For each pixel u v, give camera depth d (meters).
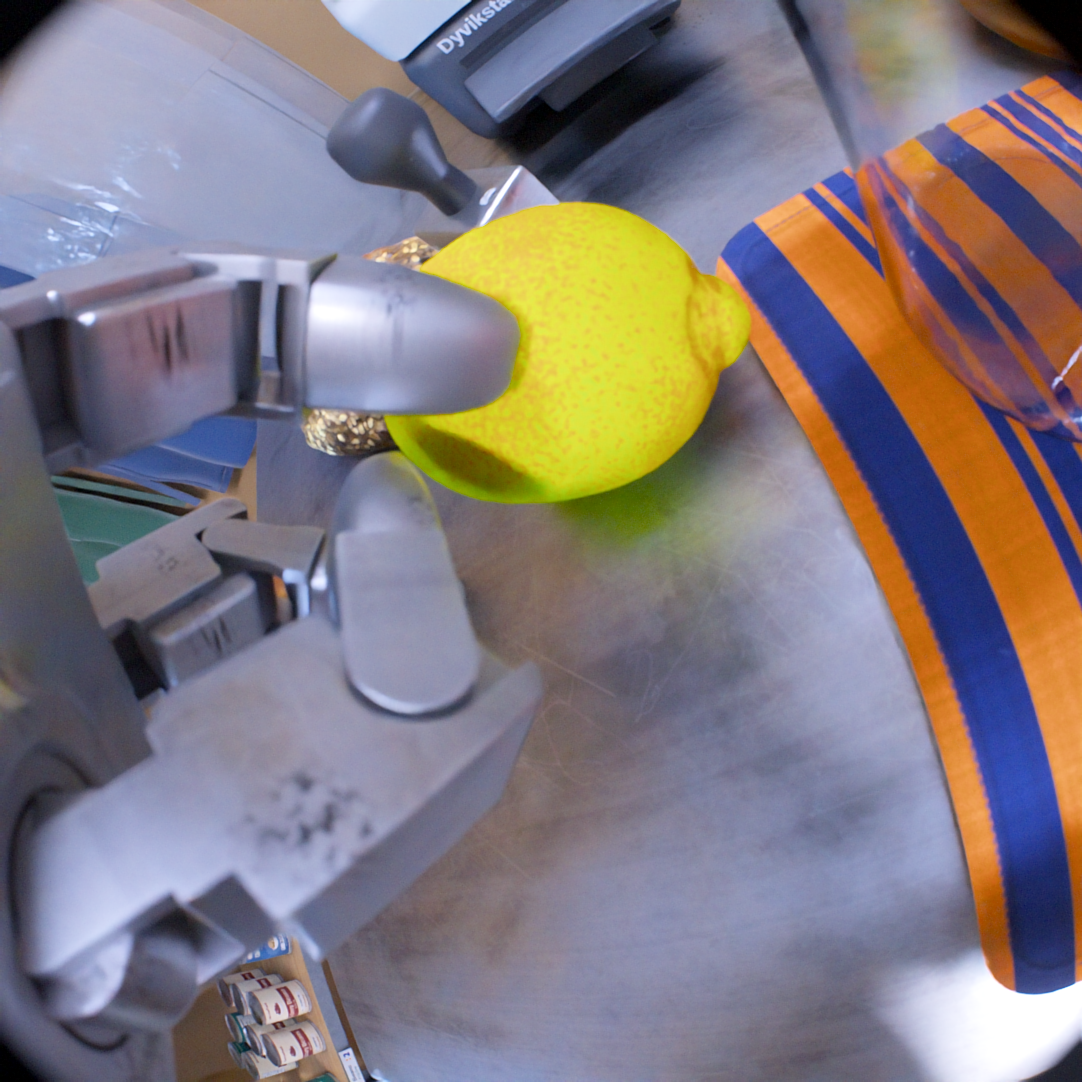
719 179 0.147
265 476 0.308
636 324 0.092
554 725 0.150
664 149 0.164
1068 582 0.074
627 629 0.142
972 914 0.073
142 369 0.053
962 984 0.067
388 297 0.068
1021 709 0.076
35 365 0.051
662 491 0.143
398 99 0.113
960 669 0.087
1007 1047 0.051
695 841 0.118
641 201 0.166
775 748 0.112
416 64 0.171
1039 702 0.074
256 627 0.099
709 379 0.106
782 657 0.116
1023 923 0.062
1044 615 0.077
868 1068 0.072
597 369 0.094
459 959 0.153
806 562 0.116
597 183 0.181
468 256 0.099
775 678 0.116
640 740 0.133
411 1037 0.159
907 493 0.100
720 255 0.138
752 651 0.120
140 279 0.051
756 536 0.125
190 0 0.200
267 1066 0.694
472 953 0.150
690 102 0.160
